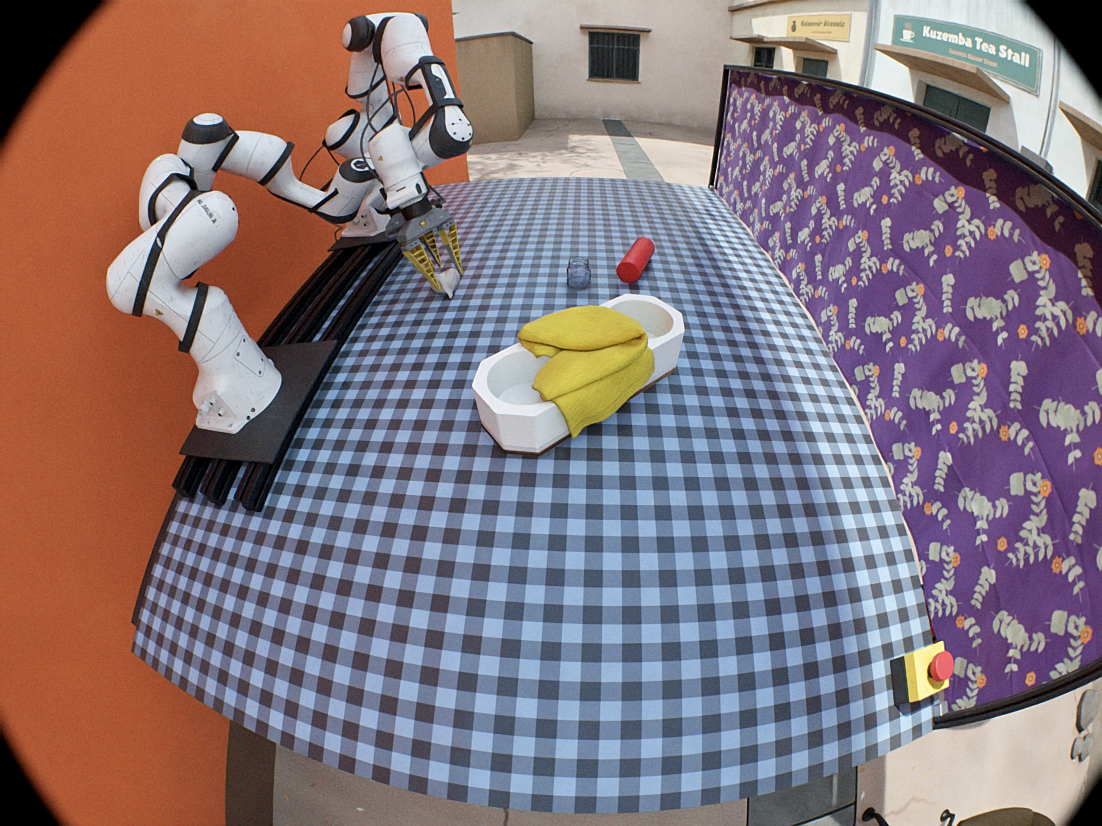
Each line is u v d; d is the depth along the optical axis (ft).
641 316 2.295
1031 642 0.590
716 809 2.456
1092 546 0.396
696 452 1.908
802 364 2.318
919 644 1.191
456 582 1.532
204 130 1.198
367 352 2.432
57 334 0.898
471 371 2.277
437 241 3.442
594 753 1.119
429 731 1.155
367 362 2.369
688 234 3.476
